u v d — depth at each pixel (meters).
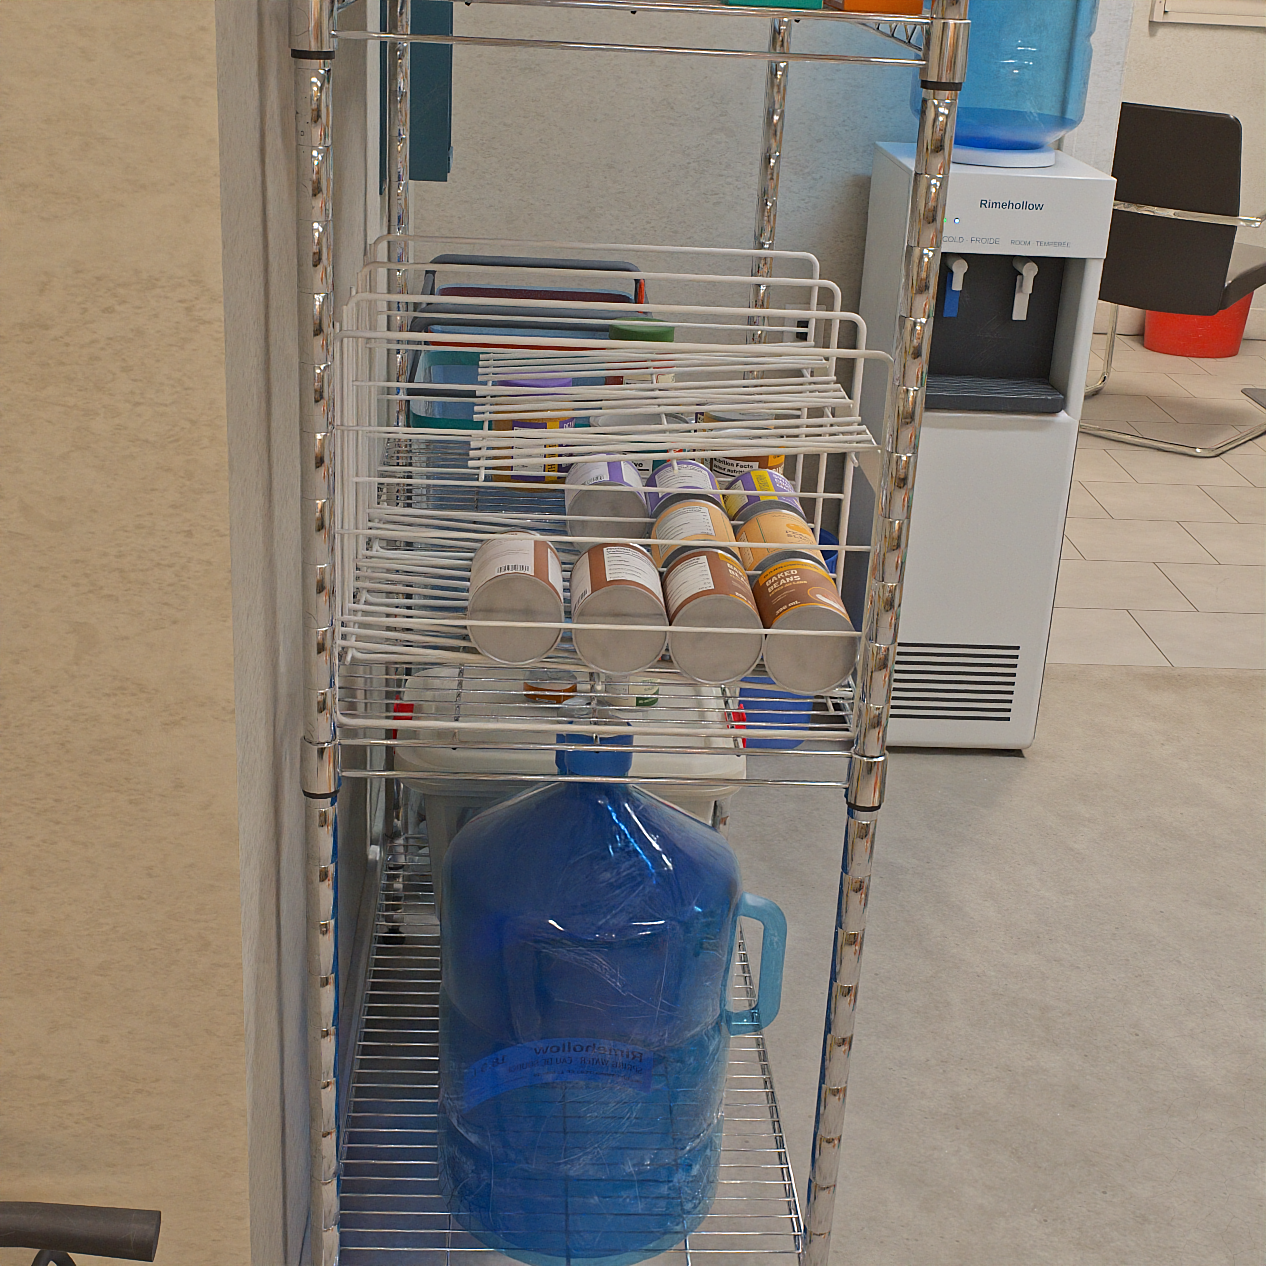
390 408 2.230
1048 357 3.014
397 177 2.129
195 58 1.086
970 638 3.062
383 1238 1.958
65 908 1.287
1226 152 4.727
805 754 1.460
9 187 1.108
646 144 3.105
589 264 3.106
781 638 1.462
